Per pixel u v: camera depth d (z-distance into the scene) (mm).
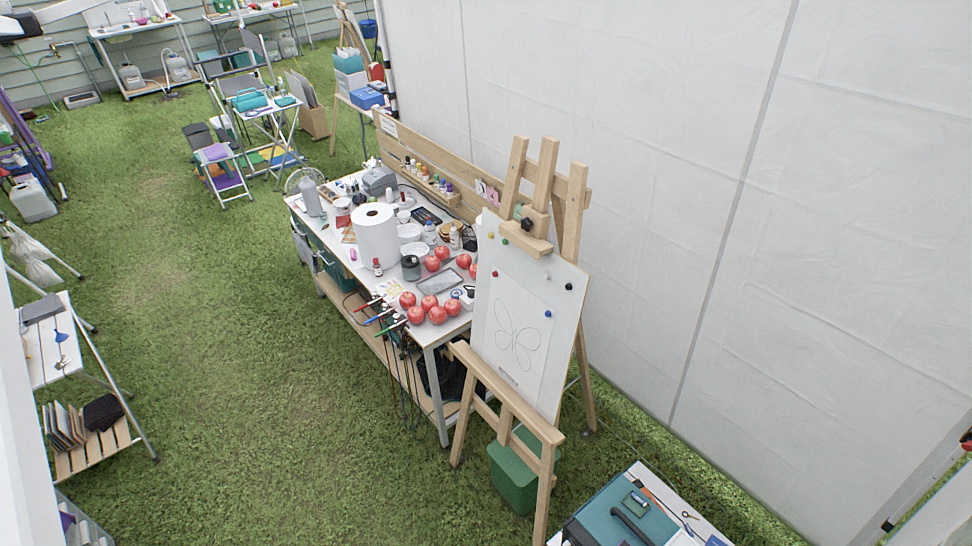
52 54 6267
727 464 2188
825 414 1696
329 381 2865
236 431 2646
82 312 3448
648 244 2008
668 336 2139
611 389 2737
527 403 1751
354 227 2296
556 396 1615
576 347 2037
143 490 2429
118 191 4719
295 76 5242
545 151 1362
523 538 2170
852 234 1391
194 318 3344
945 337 1317
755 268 1674
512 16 2072
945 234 1223
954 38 1067
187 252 3927
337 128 5562
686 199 1775
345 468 2462
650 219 1945
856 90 1243
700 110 1591
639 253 2069
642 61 1682
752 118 1474
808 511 1934
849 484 1739
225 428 2674
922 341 1364
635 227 2026
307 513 2302
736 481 2189
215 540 2230
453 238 2452
